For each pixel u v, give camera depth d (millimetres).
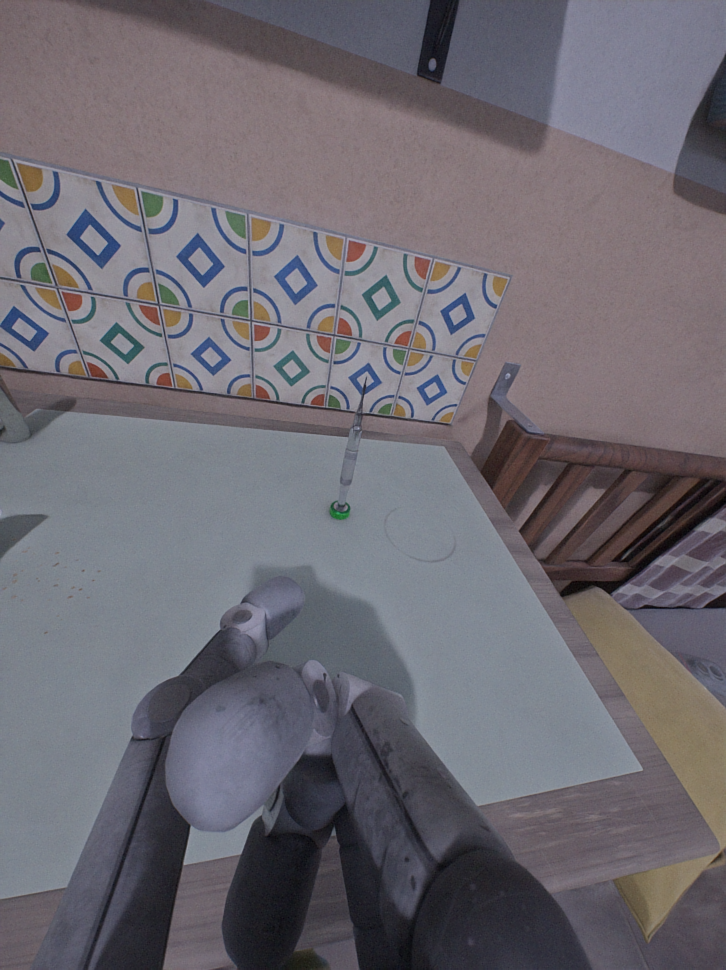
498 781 167
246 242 333
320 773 69
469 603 253
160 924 53
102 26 243
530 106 296
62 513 245
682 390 524
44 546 221
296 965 162
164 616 200
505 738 184
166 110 275
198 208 312
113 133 280
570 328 438
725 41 281
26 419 324
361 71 272
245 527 269
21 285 335
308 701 63
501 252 371
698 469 479
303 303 375
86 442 314
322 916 124
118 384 421
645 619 718
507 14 260
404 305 389
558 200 345
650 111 306
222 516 274
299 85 274
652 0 263
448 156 313
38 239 313
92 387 420
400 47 266
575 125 308
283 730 54
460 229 353
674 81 295
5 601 189
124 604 201
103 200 300
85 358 388
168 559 232
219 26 249
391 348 421
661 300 426
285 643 202
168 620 199
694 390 527
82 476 278
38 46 246
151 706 82
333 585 242
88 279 338
